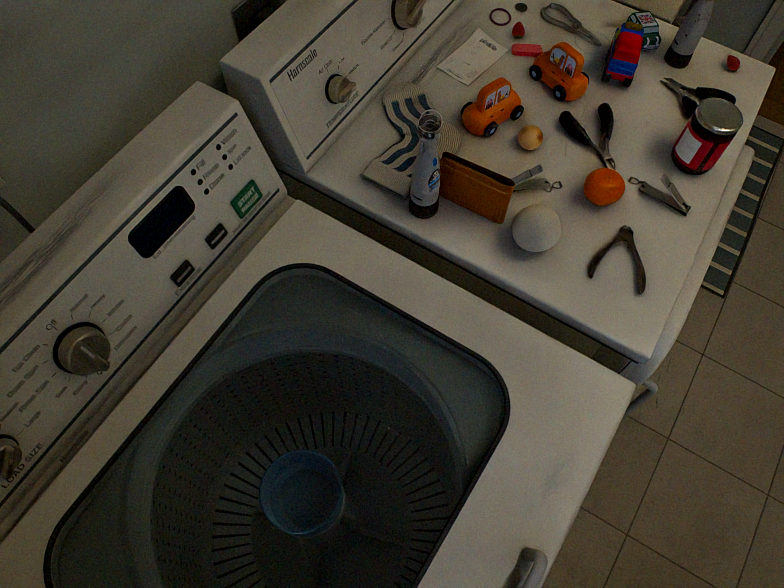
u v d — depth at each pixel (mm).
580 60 954
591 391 738
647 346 799
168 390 732
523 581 637
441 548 652
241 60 808
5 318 624
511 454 701
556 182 927
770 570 1497
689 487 1596
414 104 987
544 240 816
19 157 764
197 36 936
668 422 1681
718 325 1825
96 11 756
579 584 1484
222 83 1045
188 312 816
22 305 631
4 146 737
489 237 878
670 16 1120
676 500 1580
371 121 982
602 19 1111
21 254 661
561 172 936
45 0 687
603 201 872
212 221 802
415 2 965
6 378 633
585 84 987
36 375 661
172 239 758
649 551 1520
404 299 795
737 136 978
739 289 1885
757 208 2030
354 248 831
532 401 731
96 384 731
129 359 762
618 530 1546
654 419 1685
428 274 813
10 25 666
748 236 1975
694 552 1519
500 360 756
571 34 1089
